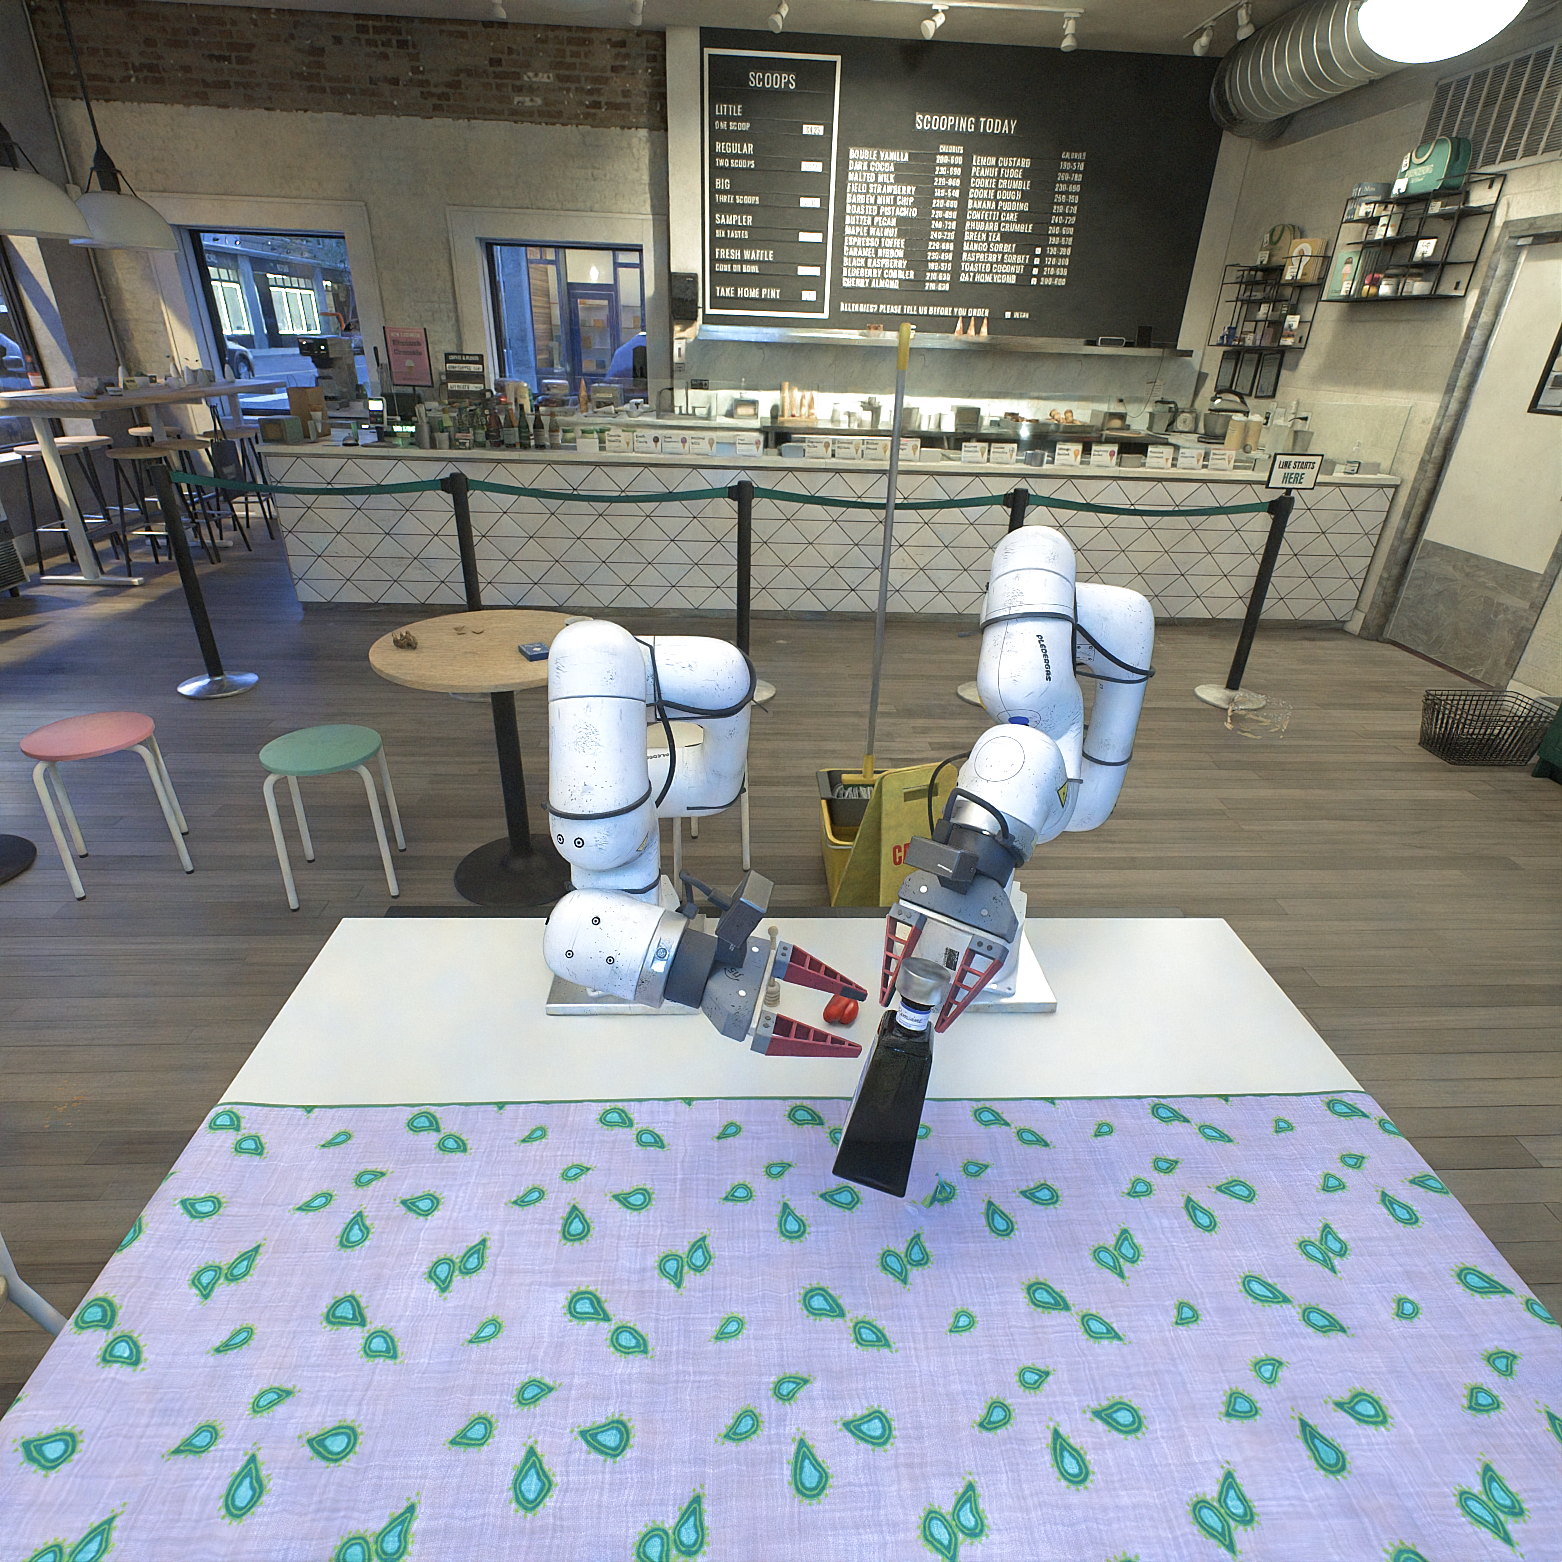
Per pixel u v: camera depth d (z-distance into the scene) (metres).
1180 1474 0.621
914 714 3.986
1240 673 4.200
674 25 6.002
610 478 4.782
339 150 6.354
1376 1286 0.752
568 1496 0.597
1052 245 6.722
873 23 5.835
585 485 4.791
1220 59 6.245
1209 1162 0.861
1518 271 4.345
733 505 4.881
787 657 4.627
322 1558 0.563
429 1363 0.670
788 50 6.094
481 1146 0.848
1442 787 3.495
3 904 2.496
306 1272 0.731
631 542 4.945
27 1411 0.625
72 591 5.256
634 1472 0.611
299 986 1.043
